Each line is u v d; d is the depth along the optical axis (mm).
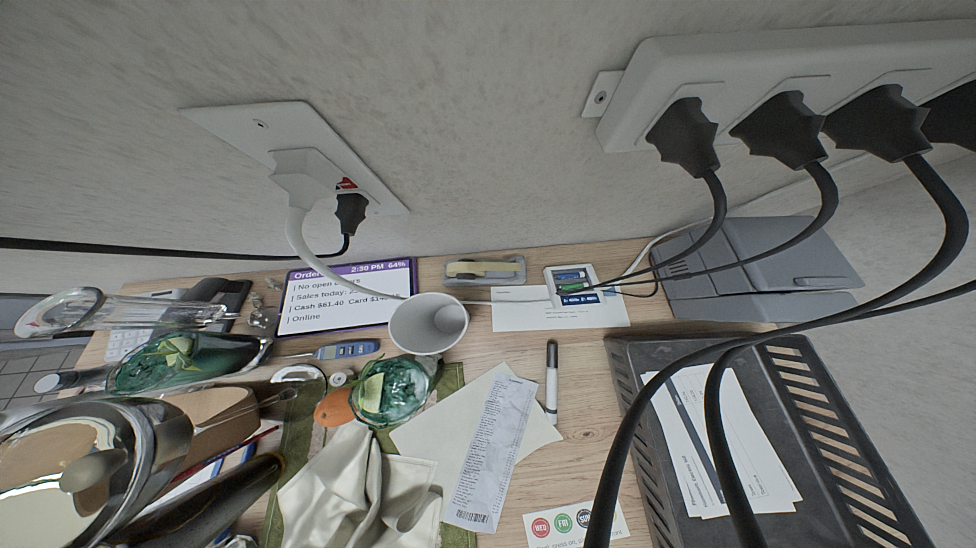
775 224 226
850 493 235
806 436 245
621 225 309
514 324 308
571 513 230
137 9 68
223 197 164
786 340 258
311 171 119
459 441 252
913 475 264
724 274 235
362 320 302
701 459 243
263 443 256
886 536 197
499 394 273
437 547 218
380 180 157
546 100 112
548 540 222
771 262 209
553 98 111
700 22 85
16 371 942
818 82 89
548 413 255
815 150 86
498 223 261
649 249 357
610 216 272
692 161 89
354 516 225
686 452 246
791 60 82
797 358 249
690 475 238
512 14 78
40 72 81
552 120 124
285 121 104
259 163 135
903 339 256
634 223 306
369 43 82
